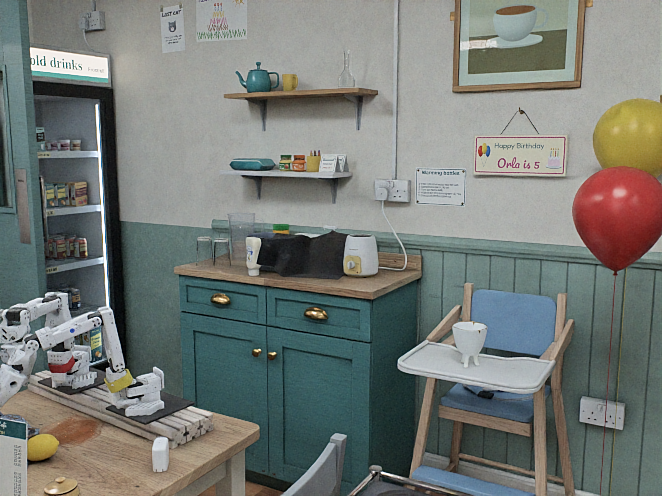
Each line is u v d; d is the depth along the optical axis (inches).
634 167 77.89
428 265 104.13
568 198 92.09
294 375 99.15
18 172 110.29
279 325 98.90
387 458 99.80
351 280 96.86
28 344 54.23
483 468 103.76
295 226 115.44
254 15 114.20
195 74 122.54
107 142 132.81
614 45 86.56
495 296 92.50
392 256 106.32
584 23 87.71
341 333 93.54
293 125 113.25
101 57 129.99
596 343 92.84
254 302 101.11
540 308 89.55
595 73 88.17
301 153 113.20
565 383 95.80
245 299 101.93
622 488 93.75
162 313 135.39
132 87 131.02
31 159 108.62
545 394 87.25
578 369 94.59
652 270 87.93
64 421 62.29
